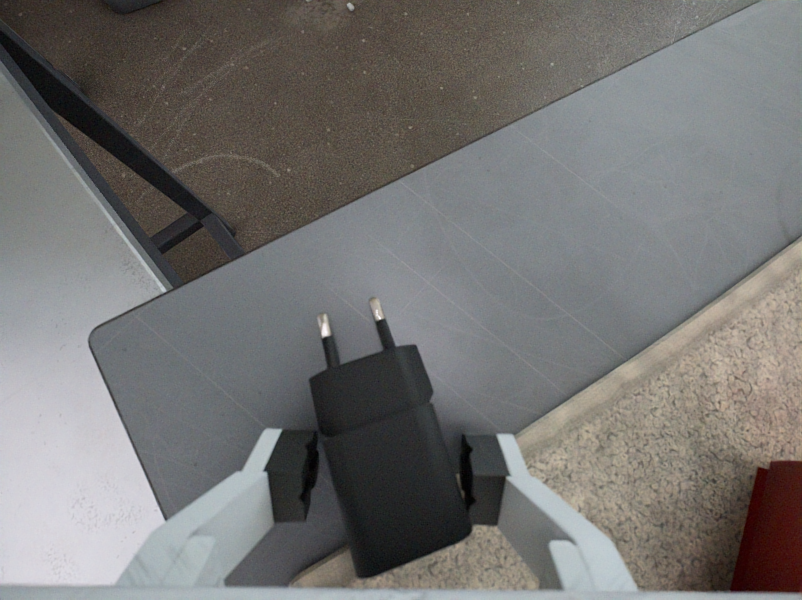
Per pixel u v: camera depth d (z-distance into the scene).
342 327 0.126
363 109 0.947
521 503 0.085
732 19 0.164
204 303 0.124
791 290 0.136
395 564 0.081
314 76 0.955
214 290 0.125
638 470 0.120
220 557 0.079
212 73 0.935
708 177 0.148
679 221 0.143
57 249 0.226
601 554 0.070
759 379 0.129
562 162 0.144
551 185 0.142
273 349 0.122
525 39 1.026
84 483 0.203
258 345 0.122
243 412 0.118
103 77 0.911
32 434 0.206
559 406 0.125
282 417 0.119
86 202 0.233
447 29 1.013
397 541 0.083
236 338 0.122
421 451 0.089
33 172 0.234
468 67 0.995
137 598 0.054
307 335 0.124
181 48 0.942
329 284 0.128
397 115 0.951
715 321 0.132
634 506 0.117
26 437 0.205
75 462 0.205
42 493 0.201
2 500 0.199
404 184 0.137
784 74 0.161
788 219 0.147
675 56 0.158
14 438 0.205
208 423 0.117
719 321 0.132
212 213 0.728
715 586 0.114
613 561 0.069
